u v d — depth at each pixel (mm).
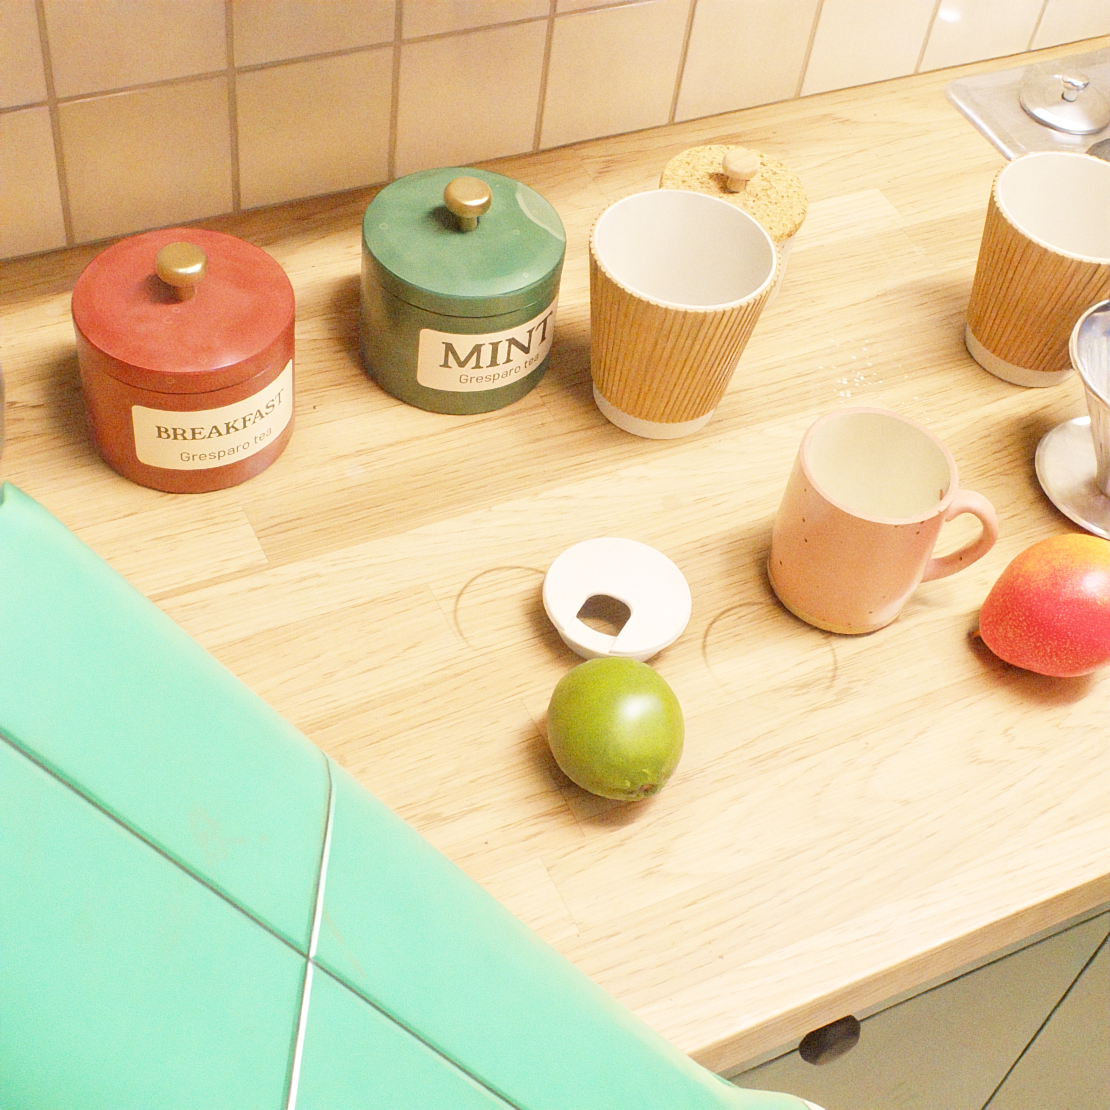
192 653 215
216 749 211
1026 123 1222
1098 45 1307
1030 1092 1287
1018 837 822
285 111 1022
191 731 208
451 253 918
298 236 1056
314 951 215
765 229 932
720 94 1173
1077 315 982
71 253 1022
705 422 982
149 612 210
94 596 200
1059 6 1264
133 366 841
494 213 944
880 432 882
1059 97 1234
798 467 847
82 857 184
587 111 1130
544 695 846
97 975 181
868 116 1210
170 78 970
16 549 190
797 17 1154
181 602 860
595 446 964
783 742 844
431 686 842
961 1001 1017
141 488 906
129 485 907
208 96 990
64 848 182
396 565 891
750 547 927
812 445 871
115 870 188
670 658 870
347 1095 212
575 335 1024
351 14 993
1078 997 1139
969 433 1005
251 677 834
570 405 984
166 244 898
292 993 209
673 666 867
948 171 1177
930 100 1232
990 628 873
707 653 875
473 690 844
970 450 996
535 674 854
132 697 200
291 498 913
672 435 972
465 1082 236
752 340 1039
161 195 1025
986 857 813
